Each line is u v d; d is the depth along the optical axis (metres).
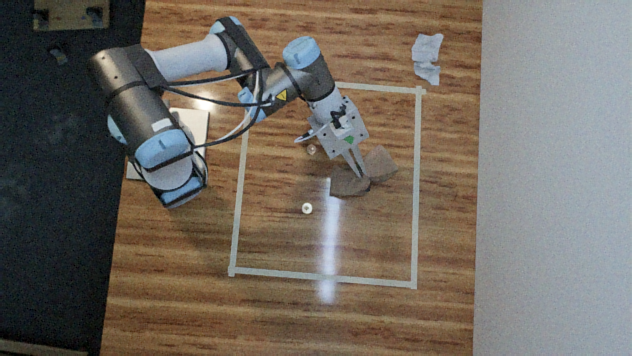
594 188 0.574
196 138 1.000
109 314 0.963
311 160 1.006
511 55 0.866
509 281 0.801
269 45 1.041
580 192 0.604
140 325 0.960
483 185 0.963
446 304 0.966
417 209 0.992
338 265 0.976
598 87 0.581
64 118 1.745
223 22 0.704
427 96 1.026
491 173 0.923
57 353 1.588
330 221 0.989
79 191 1.708
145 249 0.980
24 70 1.769
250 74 0.699
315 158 1.007
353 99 1.024
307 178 1.001
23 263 1.673
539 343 0.681
